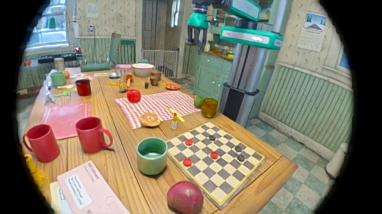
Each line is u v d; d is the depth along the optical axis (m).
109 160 0.447
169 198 0.327
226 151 0.542
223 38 0.940
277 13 0.819
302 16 1.559
